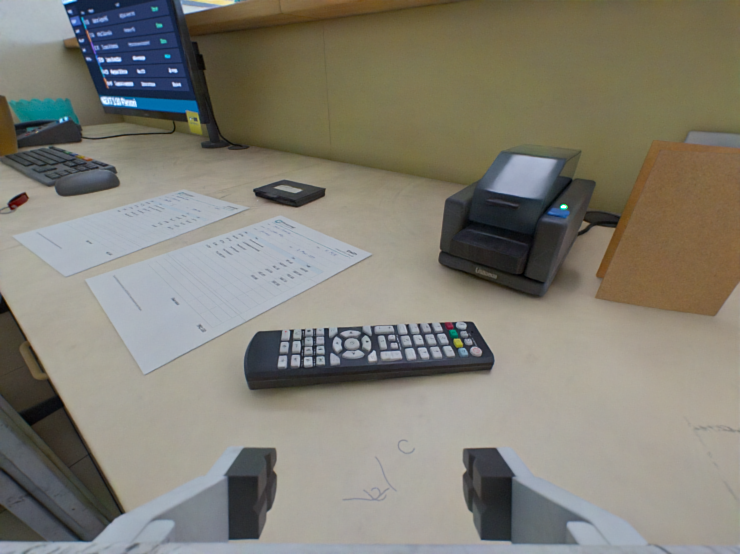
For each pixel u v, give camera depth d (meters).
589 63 0.498
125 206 0.604
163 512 0.073
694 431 0.220
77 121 1.387
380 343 0.266
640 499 0.186
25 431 0.322
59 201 0.635
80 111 1.533
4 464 0.305
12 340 1.384
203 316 0.329
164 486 0.195
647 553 0.054
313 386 0.255
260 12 0.693
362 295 0.358
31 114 1.247
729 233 0.282
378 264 0.415
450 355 0.258
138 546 0.056
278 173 0.793
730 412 0.232
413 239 0.475
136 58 0.825
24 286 0.381
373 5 0.593
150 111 0.898
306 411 0.236
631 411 0.234
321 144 0.905
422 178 0.742
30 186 0.723
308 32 0.780
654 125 0.483
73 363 0.278
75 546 0.056
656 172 0.277
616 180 0.538
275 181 0.735
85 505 0.369
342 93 0.793
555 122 0.556
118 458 0.209
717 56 0.421
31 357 0.426
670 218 0.290
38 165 0.823
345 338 0.272
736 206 0.271
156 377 0.264
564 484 0.193
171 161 0.913
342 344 0.265
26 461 0.310
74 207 0.605
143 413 0.237
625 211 0.342
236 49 0.953
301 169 0.823
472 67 0.598
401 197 0.633
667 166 0.273
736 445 0.212
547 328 0.309
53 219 0.556
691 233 0.291
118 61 0.876
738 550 0.055
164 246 0.465
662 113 0.473
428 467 0.202
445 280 0.382
